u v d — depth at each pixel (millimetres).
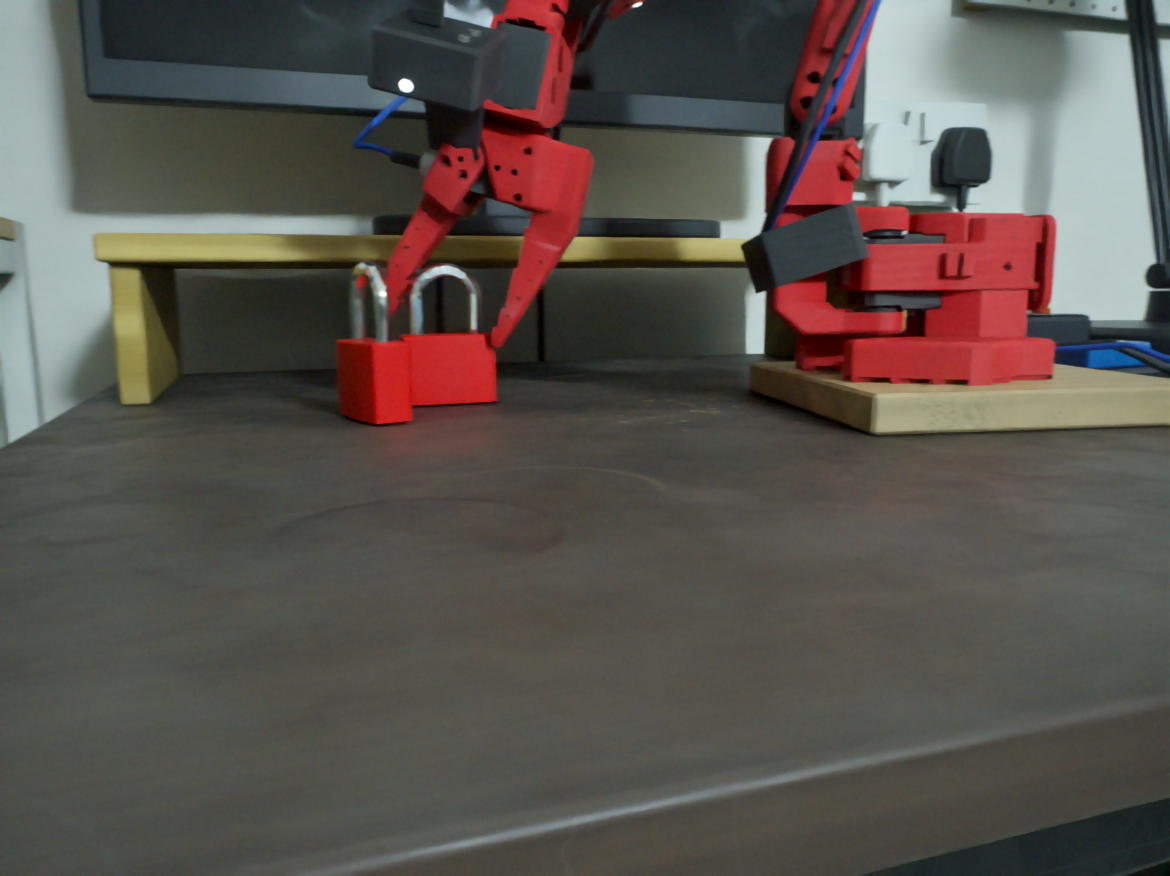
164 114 622
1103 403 356
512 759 112
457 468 291
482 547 203
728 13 601
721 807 107
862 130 649
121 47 487
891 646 146
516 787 106
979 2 791
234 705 127
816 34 370
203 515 234
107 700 129
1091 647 145
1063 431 353
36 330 616
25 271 558
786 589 173
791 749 114
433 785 106
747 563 190
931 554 195
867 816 114
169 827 98
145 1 487
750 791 108
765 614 160
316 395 492
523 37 381
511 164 402
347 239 465
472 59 327
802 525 219
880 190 756
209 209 639
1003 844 139
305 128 652
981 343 366
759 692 130
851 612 161
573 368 640
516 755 113
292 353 672
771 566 188
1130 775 129
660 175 743
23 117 596
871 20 346
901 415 344
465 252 486
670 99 597
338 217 668
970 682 132
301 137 652
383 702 128
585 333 743
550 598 170
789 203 386
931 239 399
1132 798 129
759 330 794
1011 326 401
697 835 106
